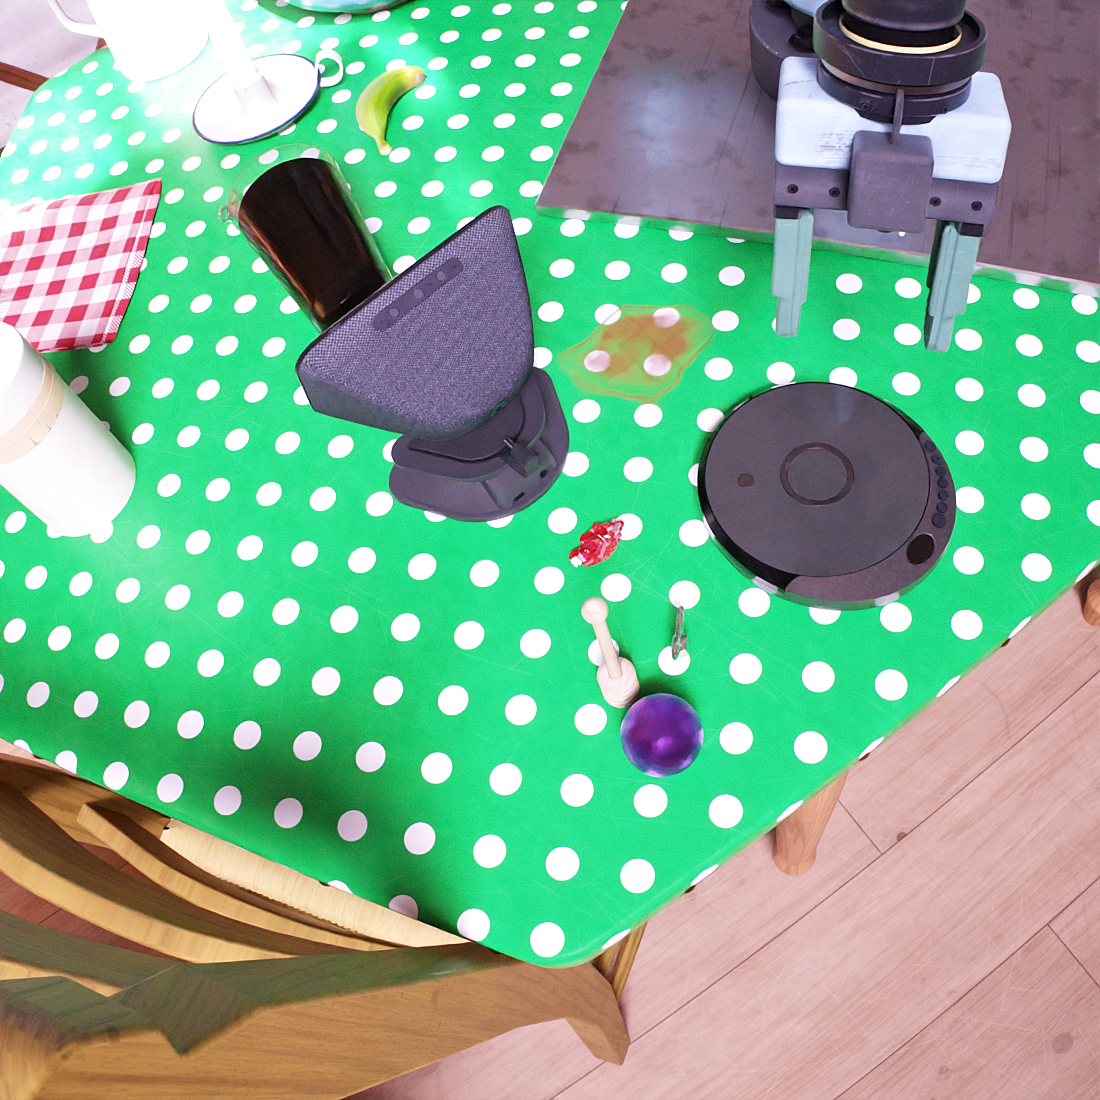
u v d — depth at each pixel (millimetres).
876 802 1238
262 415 700
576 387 665
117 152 880
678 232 713
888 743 1269
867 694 542
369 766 571
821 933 1179
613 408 653
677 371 658
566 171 741
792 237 452
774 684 554
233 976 313
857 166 386
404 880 538
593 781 546
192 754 592
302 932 680
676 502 615
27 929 394
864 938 1167
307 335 727
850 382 633
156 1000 279
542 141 781
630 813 535
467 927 522
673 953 1198
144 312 771
